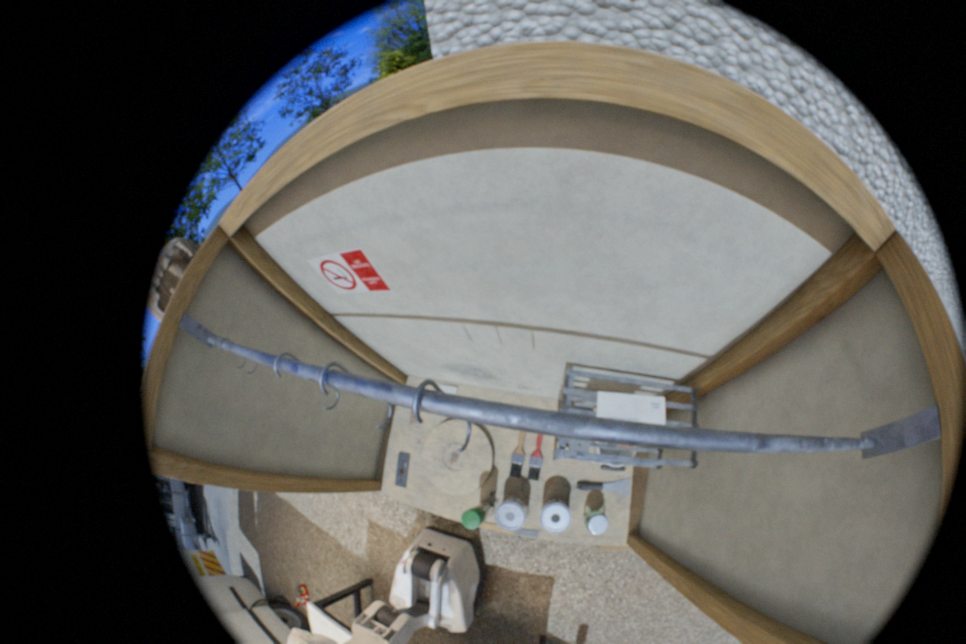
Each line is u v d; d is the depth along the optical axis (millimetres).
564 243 279
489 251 305
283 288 321
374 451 833
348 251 291
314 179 144
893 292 74
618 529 800
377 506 1422
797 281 217
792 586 145
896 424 67
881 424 99
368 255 307
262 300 282
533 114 128
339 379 108
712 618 230
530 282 360
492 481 861
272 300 314
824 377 207
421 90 74
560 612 1200
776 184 122
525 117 131
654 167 162
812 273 191
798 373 263
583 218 239
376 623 486
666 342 456
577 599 1243
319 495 1382
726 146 114
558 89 85
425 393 107
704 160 137
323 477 537
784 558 188
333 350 581
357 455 725
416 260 325
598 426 103
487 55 56
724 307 321
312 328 477
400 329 566
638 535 768
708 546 388
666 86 68
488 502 822
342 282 374
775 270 220
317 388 526
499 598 1233
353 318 528
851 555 81
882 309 97
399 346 681
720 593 271
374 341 669
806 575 133
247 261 198
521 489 854
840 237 121
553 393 899
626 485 860
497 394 984
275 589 780
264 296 285
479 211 241
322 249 275
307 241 248
